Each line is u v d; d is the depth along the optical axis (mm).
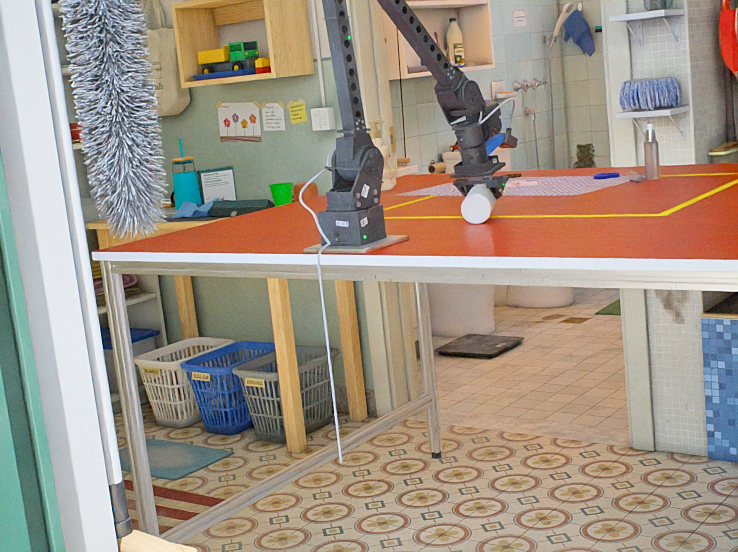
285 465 3733
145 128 1249
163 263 2409
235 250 2309
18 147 1143
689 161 3262
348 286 4040
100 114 1231
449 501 3280
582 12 6613
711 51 3338
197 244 2458
